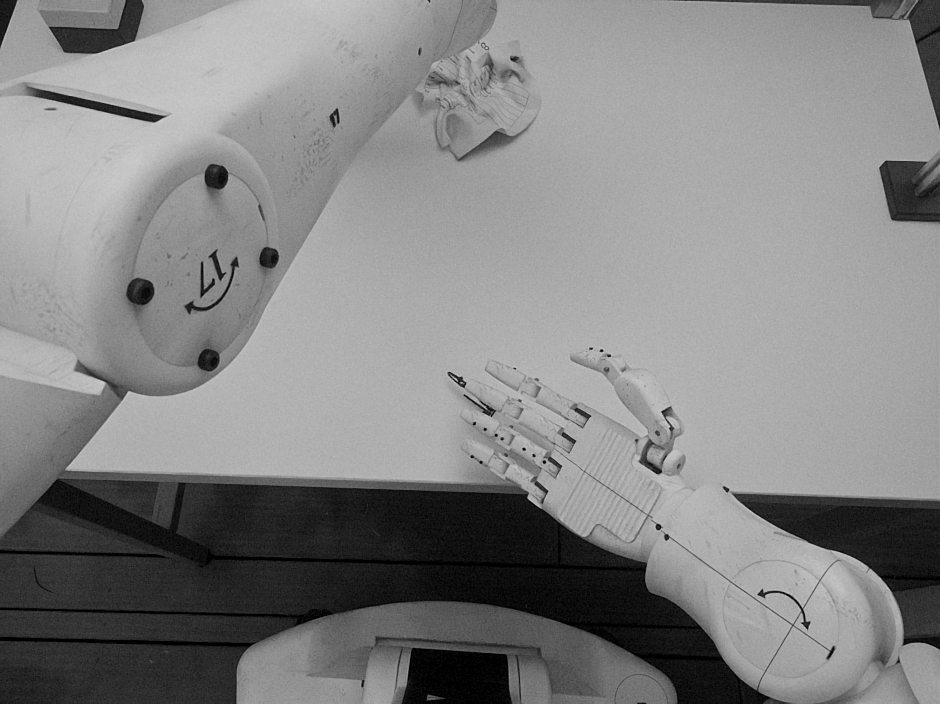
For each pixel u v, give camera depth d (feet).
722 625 1.213
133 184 0.647
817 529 2.739
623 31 2.467
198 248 0.740
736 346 2.015
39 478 0.646
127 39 2.362
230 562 4.258
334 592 4.200
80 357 0.693
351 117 0.984
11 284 0.681
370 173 2.226
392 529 4.345
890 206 2.185
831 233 2.163
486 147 2.270
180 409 1.923
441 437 1.902
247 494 4.415
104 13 2.241
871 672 1.159
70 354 0.704
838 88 2.380
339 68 0.954
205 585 4.207
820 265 2.119
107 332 0.663
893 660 1.275
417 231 2.148
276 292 2.062
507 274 2.095
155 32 2.438
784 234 2.159
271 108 0.824
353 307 2.047
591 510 1.539
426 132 2.285
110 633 4.101
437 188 2.208
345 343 2.004
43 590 4.186
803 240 2.152
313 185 0.933
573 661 3.038
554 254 2.123
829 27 2.484
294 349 1.995
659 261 2.118
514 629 3.146
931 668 1.081
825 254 2.134
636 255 2.125
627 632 4.137
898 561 4.312
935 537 4.370
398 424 1.915
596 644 2.980
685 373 1.982
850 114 2.339
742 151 2.276
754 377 1.980
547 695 2.489
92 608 4.153
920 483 1.871
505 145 2.274
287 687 2.880
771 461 1.888
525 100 2.310
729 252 2.133
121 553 4.299
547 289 2.077
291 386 1.952
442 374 1.971
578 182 2.223
